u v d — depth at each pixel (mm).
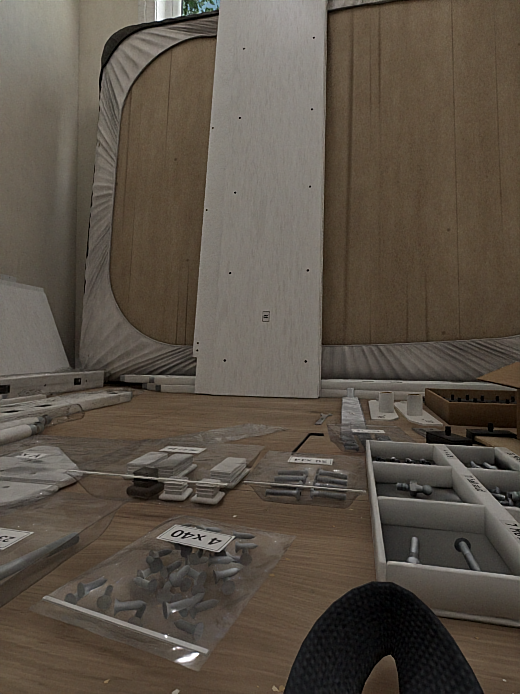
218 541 251
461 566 260
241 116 1423
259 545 294
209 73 1575
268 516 345
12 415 724
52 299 1793
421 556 272
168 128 1587
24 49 1634
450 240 1307
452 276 1293
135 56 1655
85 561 270
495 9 1361
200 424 769
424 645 167
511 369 612
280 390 1210
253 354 1249
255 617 215
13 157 1584
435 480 410
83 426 741
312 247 1275
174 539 254
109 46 1698
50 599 207
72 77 1914
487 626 209
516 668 181
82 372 1383
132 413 895
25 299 1571
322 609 222
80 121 1950
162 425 756
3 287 1488
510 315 1243
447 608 215
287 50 1435
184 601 199
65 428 721
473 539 297
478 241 1288
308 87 1388
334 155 1426
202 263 1364
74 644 194
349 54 1457
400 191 1361
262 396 1219
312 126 1357
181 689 169
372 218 1371
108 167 1624
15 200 1594
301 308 1245
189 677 175
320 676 153
